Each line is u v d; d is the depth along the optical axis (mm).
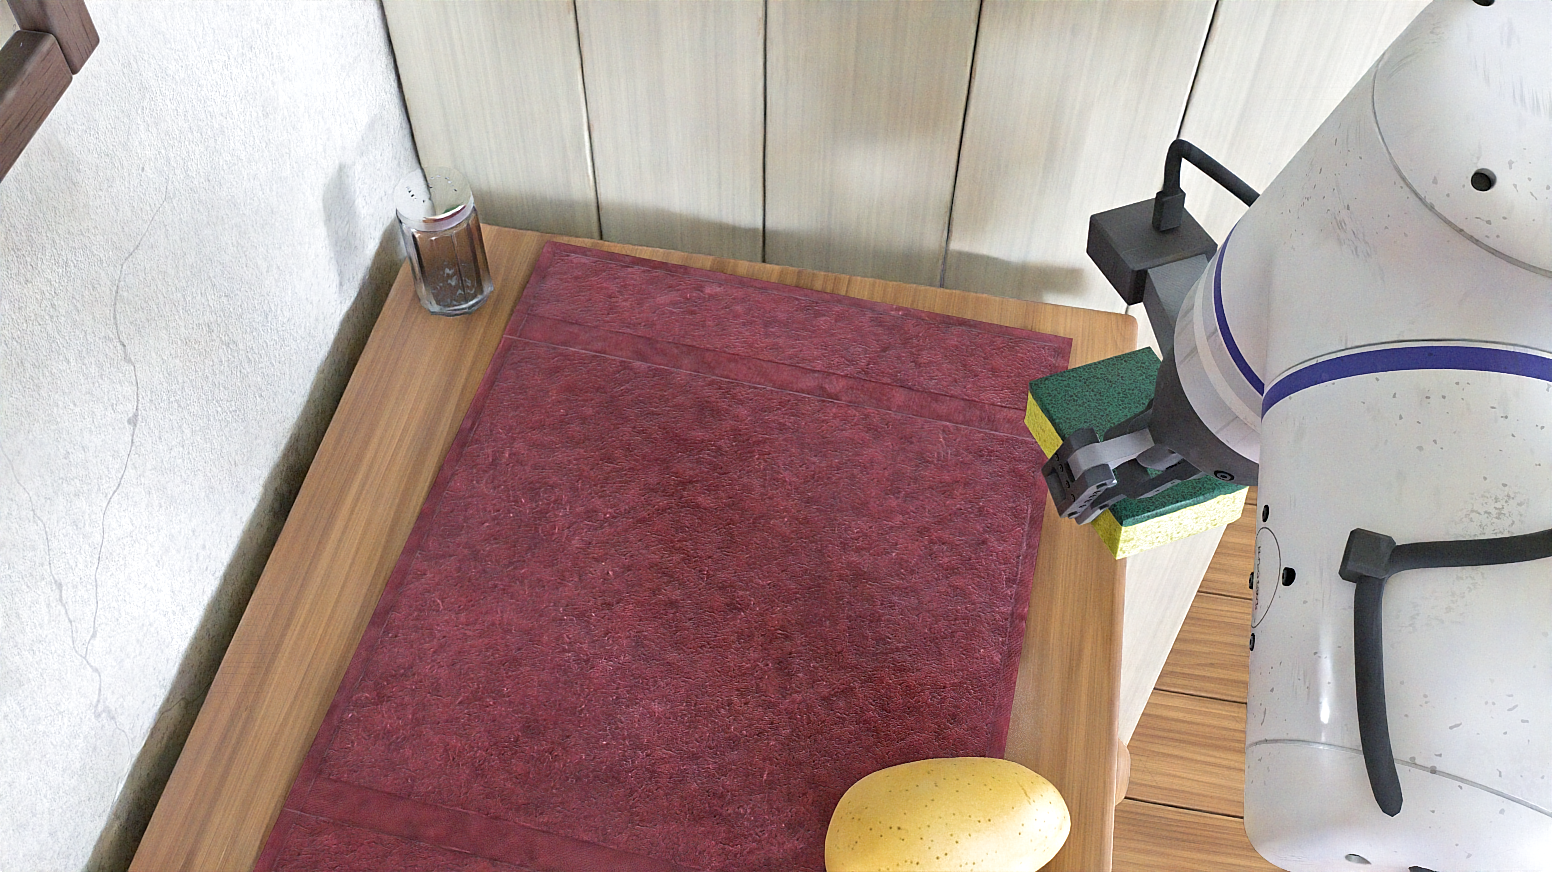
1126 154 845
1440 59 404
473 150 937
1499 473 402
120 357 648
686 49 843
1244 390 530
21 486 591
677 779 699
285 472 835
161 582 714
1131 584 1184
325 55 805
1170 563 1152
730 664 736
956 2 786
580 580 764
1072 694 733
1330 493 421
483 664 734
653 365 849
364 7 846
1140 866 1612
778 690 727
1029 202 887
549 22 846
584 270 893
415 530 781
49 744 638
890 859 617
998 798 634
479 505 791
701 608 754
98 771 682
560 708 721
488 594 758
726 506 792
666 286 885
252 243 754
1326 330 440
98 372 633
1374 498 411
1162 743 1698
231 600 792
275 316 793
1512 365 411
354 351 907
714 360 852
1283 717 413
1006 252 923
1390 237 421
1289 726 410
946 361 853
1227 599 1812
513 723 716
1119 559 781
